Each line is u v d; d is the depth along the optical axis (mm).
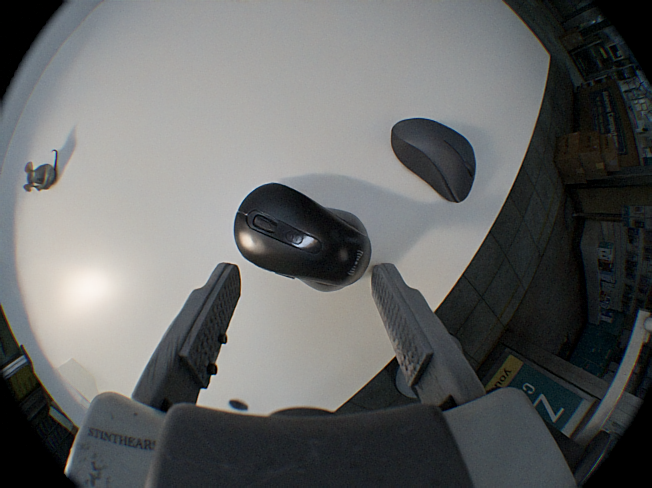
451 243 205
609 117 661
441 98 193
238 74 161
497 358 1056
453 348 62
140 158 153
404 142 168
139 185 155
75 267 142
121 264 156
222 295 92
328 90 176
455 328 1039
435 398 56
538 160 1091
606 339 1011
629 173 455
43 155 110
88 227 144
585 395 337
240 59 160
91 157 138
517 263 1093
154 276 164
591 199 996
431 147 157
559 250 1206
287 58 167
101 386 150
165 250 164
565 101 1206
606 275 944
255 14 155
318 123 177
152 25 129
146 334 164
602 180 765
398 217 194
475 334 1073
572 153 931
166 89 150
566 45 1255
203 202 168
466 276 1021
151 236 161
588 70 1204
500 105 208
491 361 1081
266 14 157
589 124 983
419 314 80
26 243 109
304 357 191
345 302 192
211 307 79
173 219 164
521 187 1062
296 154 177
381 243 193
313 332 190
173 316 169
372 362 202
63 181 129
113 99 136
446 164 160
